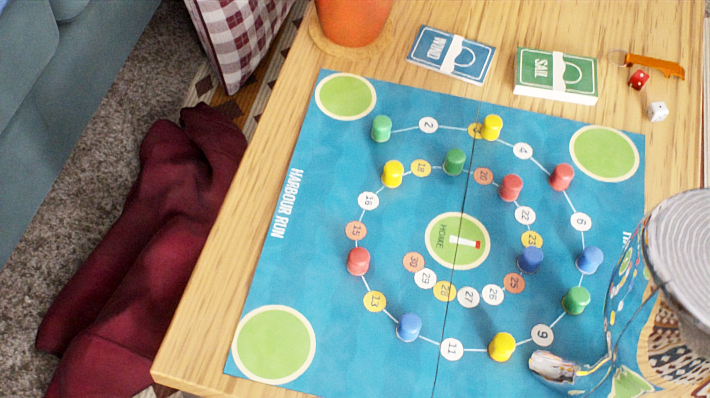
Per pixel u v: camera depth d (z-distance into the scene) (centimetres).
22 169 99.4
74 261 116.3
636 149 78.5
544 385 64.4
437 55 83.7
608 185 75.9
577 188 75.5
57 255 116.7
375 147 76.8
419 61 83.1
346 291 68.1
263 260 69.3
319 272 68.9
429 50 84.0
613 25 88.4
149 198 118.1
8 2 84.9
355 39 81.6
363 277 68.9
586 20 88.6
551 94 81.2
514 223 72.9
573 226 73.1
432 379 64.1
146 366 105.3
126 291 107.6
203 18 121.6
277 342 65.2
